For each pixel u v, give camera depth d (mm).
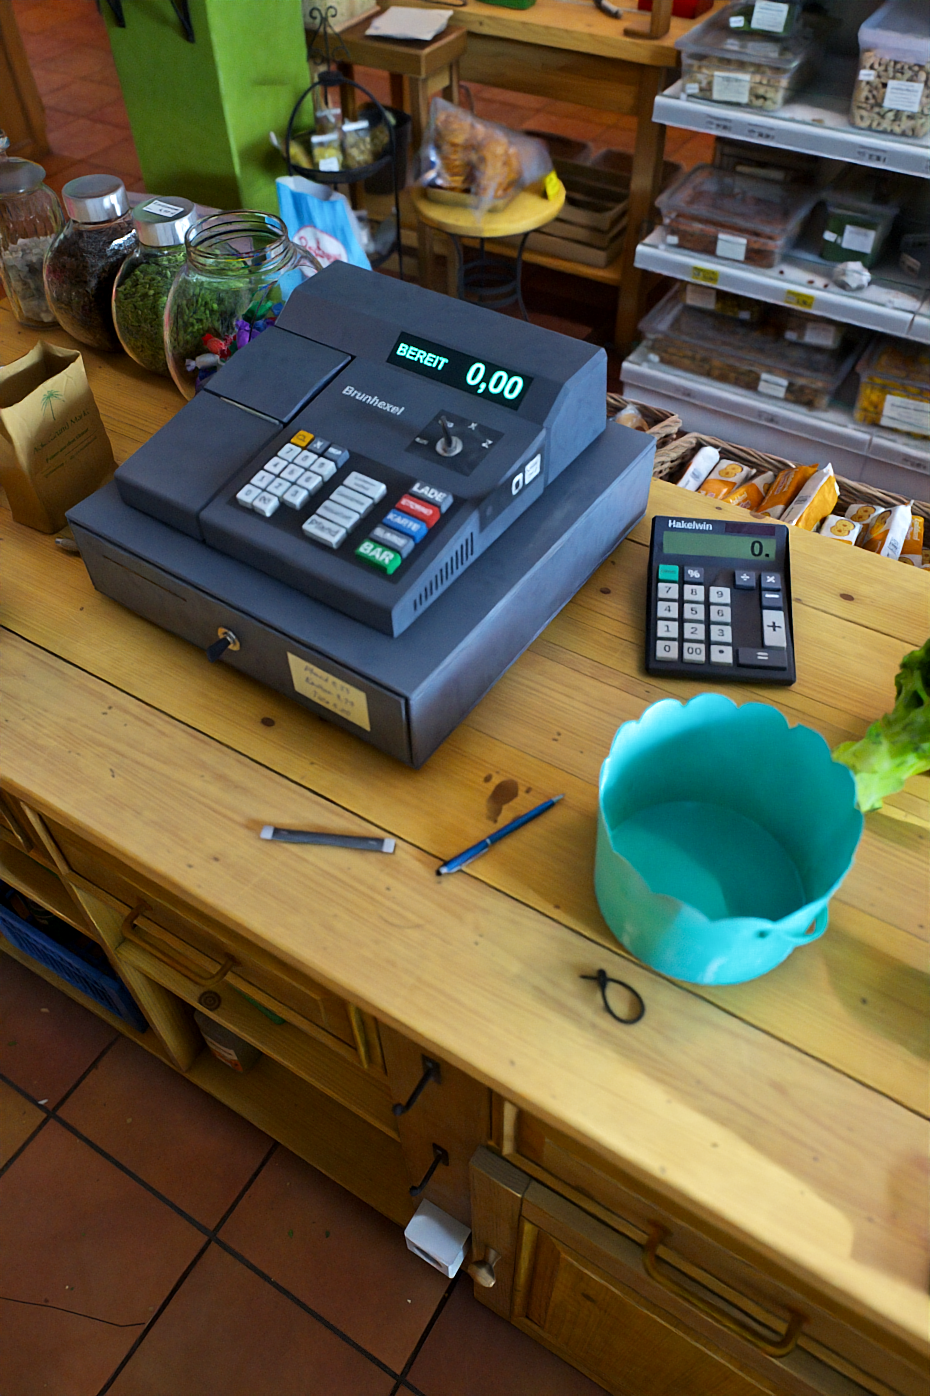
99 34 5011
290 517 881
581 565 994
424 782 880
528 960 770
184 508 904
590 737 909
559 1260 966
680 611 987
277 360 990
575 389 916
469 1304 1423
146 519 949
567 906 799
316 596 867
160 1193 1527
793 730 765
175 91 2483
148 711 938
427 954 775
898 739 817
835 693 938
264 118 2551
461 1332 1401
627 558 1064
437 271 3375
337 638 844
